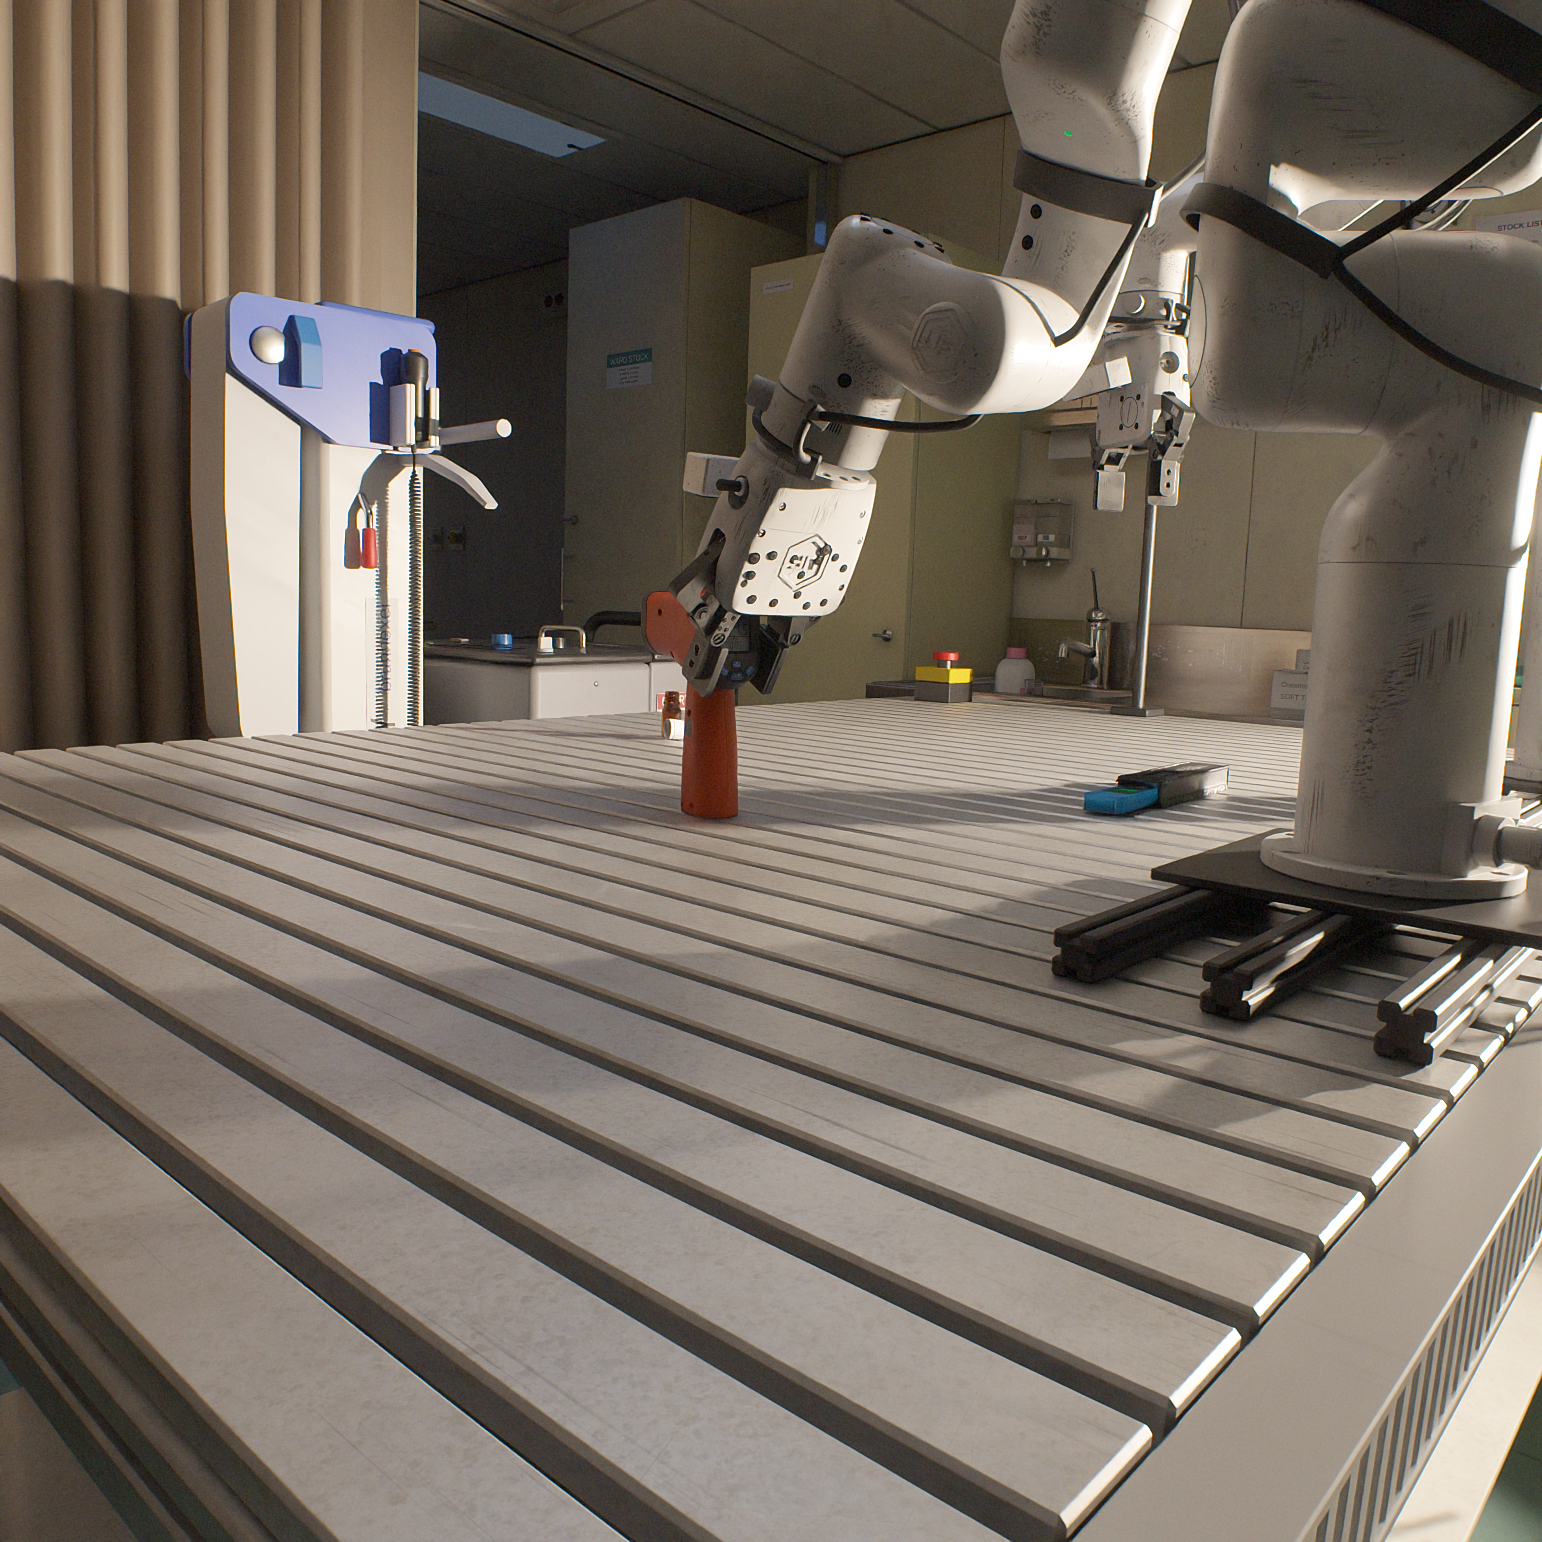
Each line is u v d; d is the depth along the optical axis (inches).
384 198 83.90
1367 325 21.70
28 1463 38.98
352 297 80.10
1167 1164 13.54
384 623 68.66
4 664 67.60
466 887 25.19
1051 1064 16.47
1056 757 50.89
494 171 123.45
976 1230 11.98
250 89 73.89
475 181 126.64
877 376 28.03
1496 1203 13.00
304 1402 9.01
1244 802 40.32
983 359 25.20
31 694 70.47
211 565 64.11
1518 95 20.18
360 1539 7.69
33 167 65.98
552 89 102.48
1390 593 22.48
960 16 87.13
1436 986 18.21
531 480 164.03
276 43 75.94
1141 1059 16.86
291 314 62.14
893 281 26.34
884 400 28.54
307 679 67.87
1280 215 21.25
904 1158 13.52
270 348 61.33
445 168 122.81
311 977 19.01
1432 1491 40.03
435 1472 8.35
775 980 19.75
